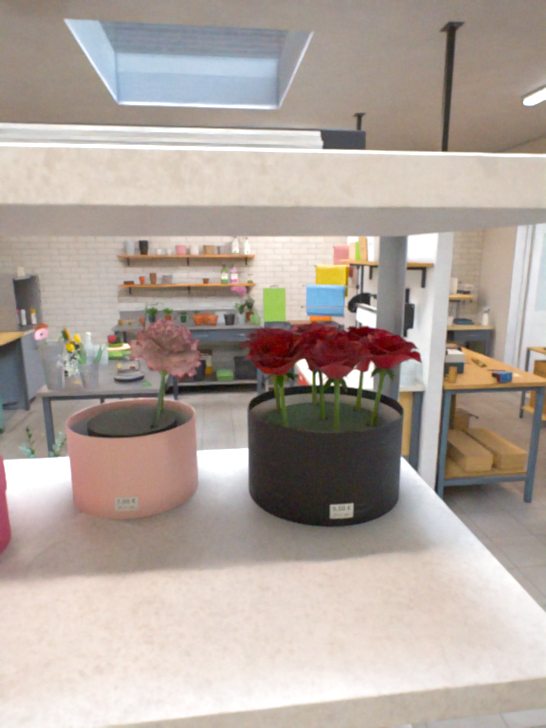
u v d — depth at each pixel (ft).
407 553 1.783
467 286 21.301
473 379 11.022
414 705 1.234
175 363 1.905
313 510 1.948
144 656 1.331
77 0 8.244
